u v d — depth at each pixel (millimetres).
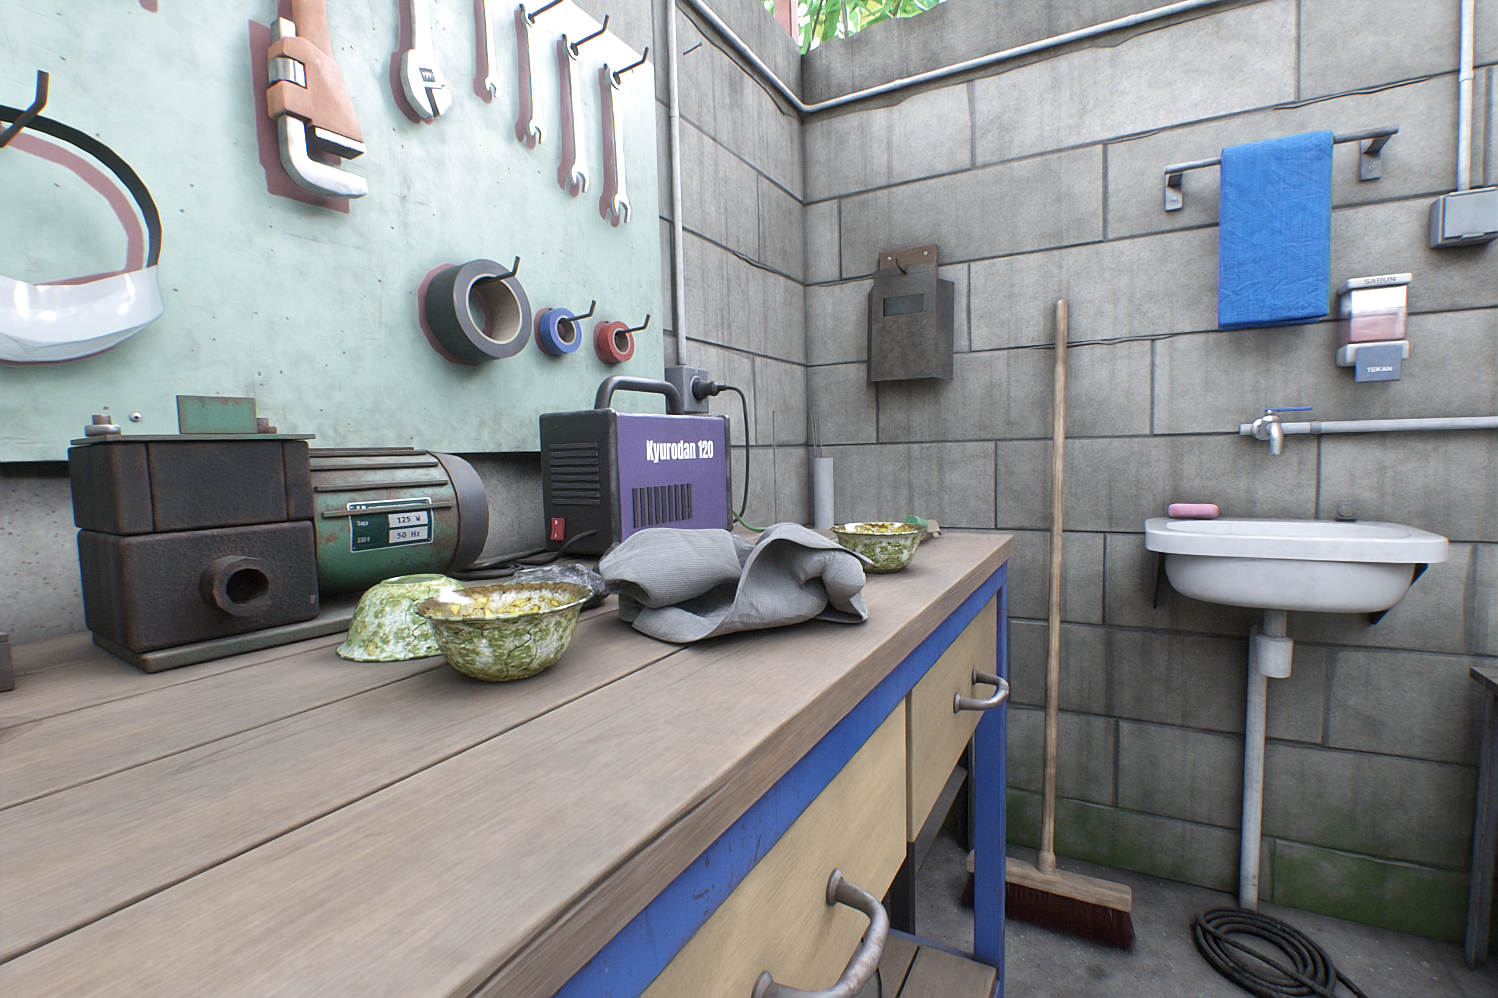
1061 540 1451
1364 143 1249
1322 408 1319
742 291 1522
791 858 373
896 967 1024
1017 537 1612
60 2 513
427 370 800
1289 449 1350
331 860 226
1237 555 1136
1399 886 1316
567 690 389
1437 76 1202
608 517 834
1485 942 1223
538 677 413
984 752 1002
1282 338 1340
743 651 455
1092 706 1562
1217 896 1452
